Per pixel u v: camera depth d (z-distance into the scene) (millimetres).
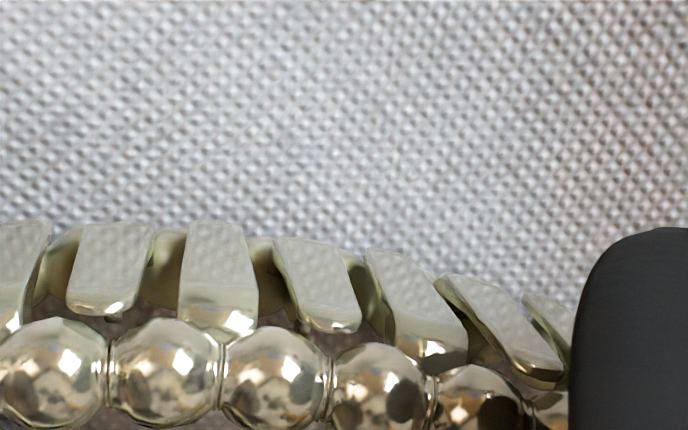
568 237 105
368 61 96
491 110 99
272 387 72
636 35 97
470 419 75
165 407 72
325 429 112
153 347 72
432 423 76
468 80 98
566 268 106
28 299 77
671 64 98
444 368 78
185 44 95
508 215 104
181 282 78
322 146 99
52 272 95
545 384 103
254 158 99
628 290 58
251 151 99
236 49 95
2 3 92
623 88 99
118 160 99
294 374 73
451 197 102
